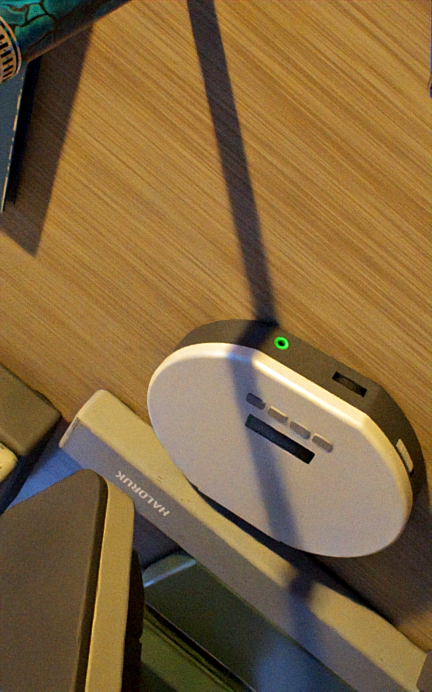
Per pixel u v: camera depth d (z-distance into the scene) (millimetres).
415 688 388
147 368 361
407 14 176
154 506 402
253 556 383
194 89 227
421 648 410
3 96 264
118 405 390
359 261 239
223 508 388
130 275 314
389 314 248
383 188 214
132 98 243
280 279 265
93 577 72
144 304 324
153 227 284
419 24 176
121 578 76
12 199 320
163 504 394
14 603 76
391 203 216
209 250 275
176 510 390
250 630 458
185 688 531
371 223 225
